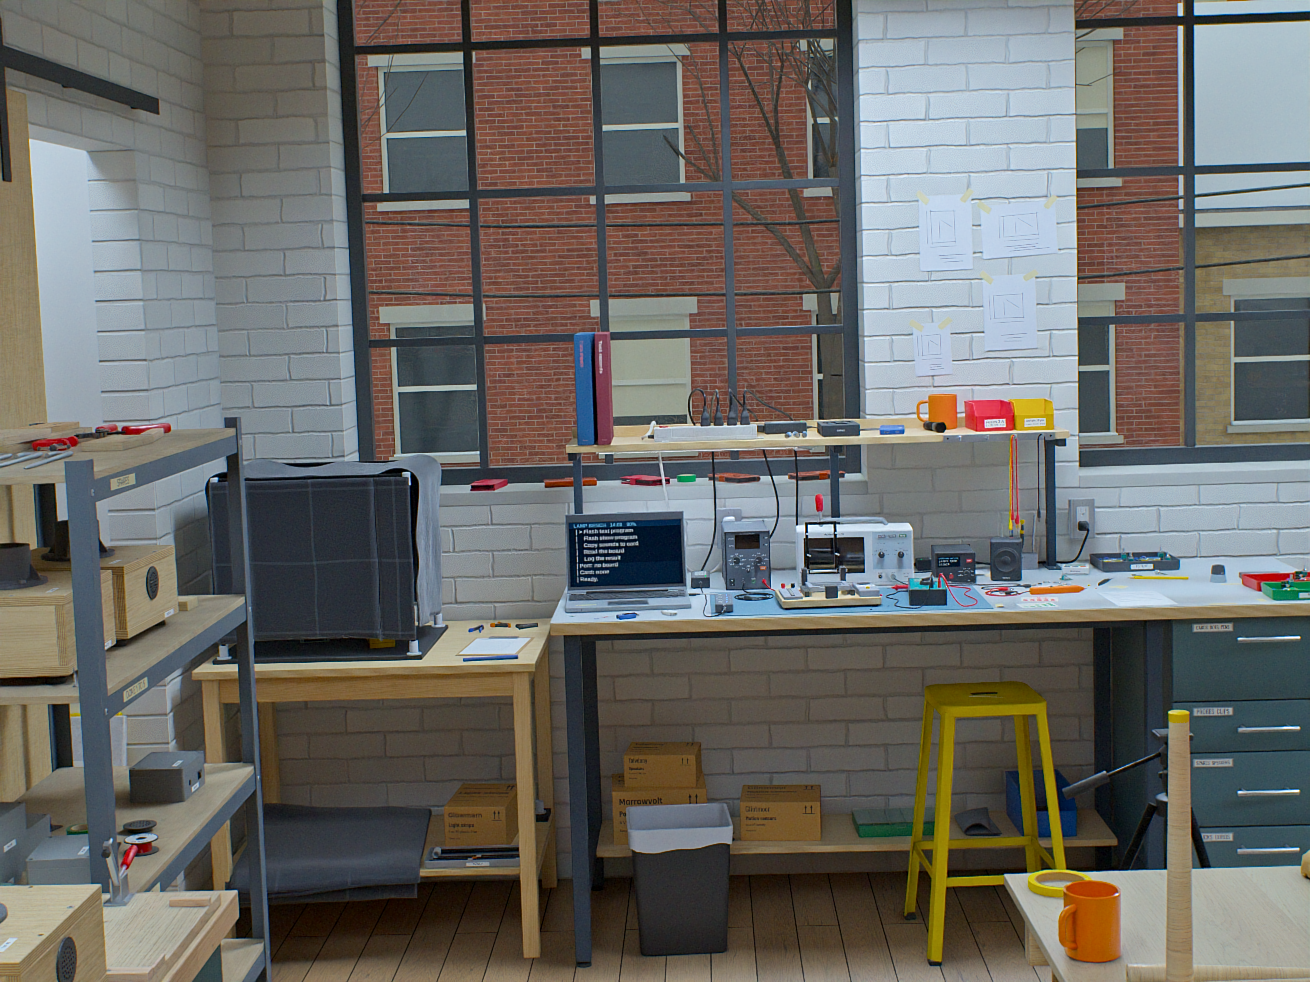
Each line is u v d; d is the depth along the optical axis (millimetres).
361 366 5582
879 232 5291
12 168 3611
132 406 4695
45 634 2763
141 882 2895
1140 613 4605
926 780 5011
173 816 3261
